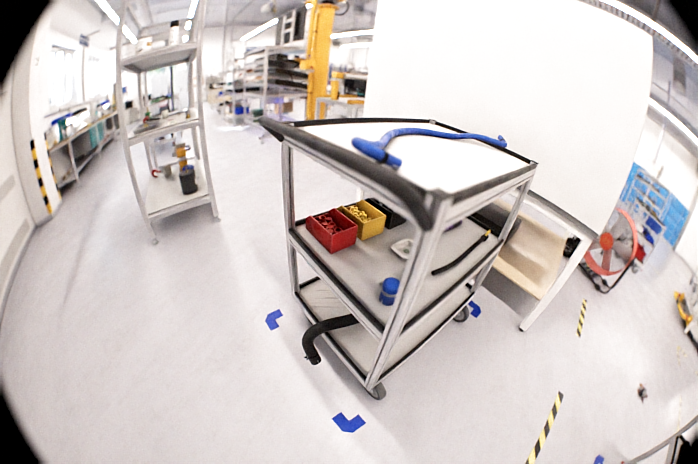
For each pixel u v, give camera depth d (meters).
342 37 12.418
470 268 0.802
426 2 0.913
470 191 0.376
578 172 0.742
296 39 3.042
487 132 1.036
